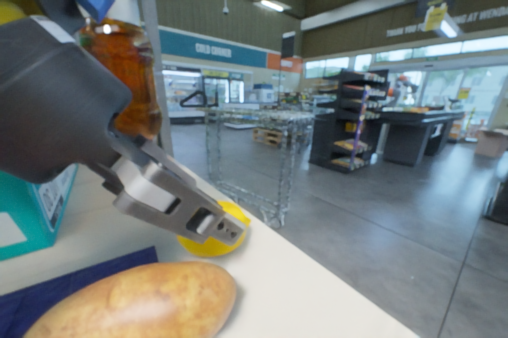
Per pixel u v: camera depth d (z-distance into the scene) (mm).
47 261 184
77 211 263
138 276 100
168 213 100
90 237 217
